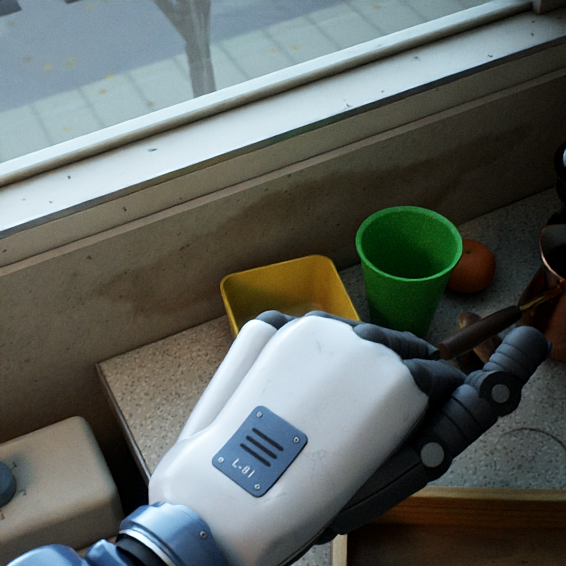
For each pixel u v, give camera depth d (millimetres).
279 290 847
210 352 846
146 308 836
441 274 736
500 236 894
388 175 836
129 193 757
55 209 743
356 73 827
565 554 652
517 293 842
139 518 467
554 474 711
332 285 824
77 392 877
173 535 452
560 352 775
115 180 770
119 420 821
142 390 827
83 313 813
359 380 478
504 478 715
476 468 726
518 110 843
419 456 479
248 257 840
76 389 874
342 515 468
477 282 829
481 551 665
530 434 739
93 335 835
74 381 866
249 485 466
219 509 465
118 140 793
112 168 781
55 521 768
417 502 666
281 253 852
